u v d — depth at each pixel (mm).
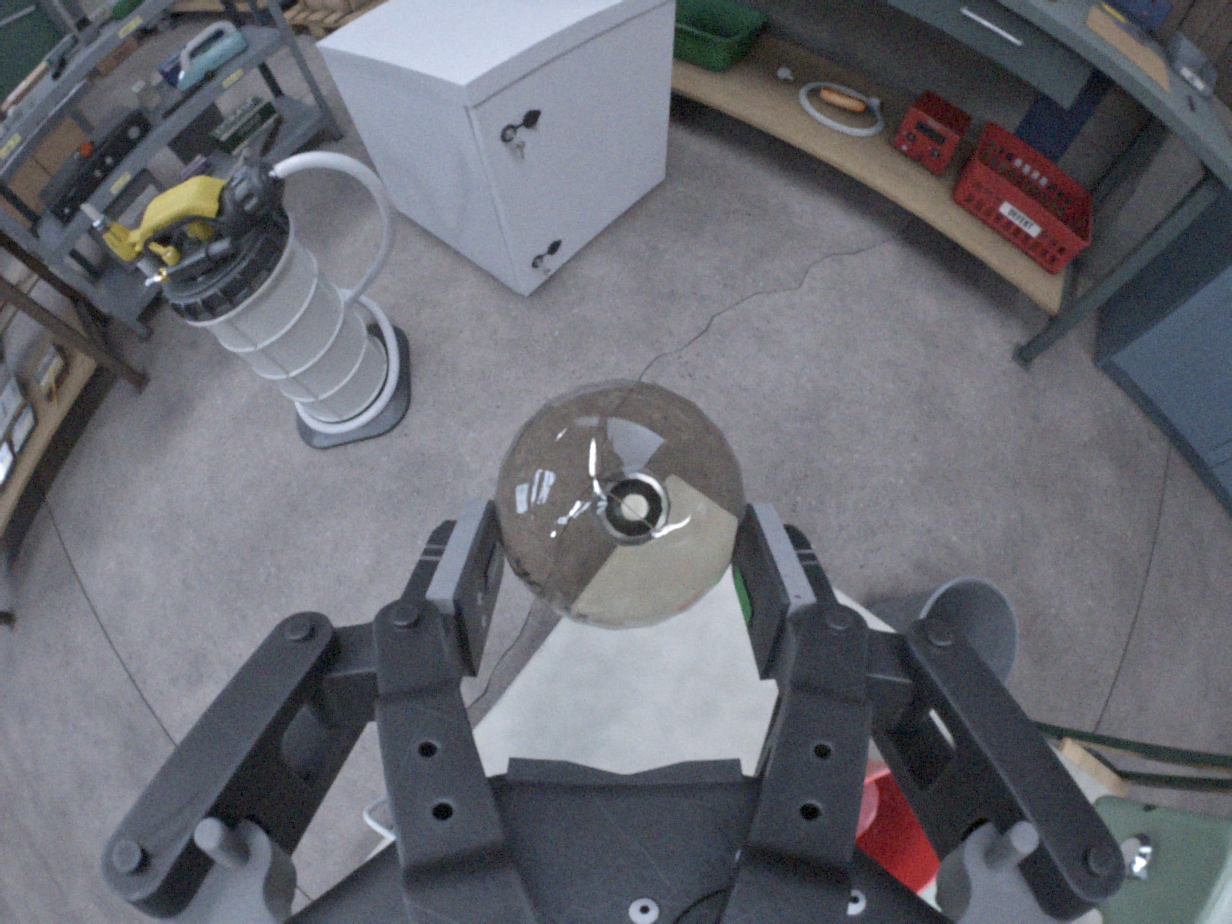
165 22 2570
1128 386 1182
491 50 763
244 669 70
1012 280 1122
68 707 1040
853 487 1168
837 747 56
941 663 72
